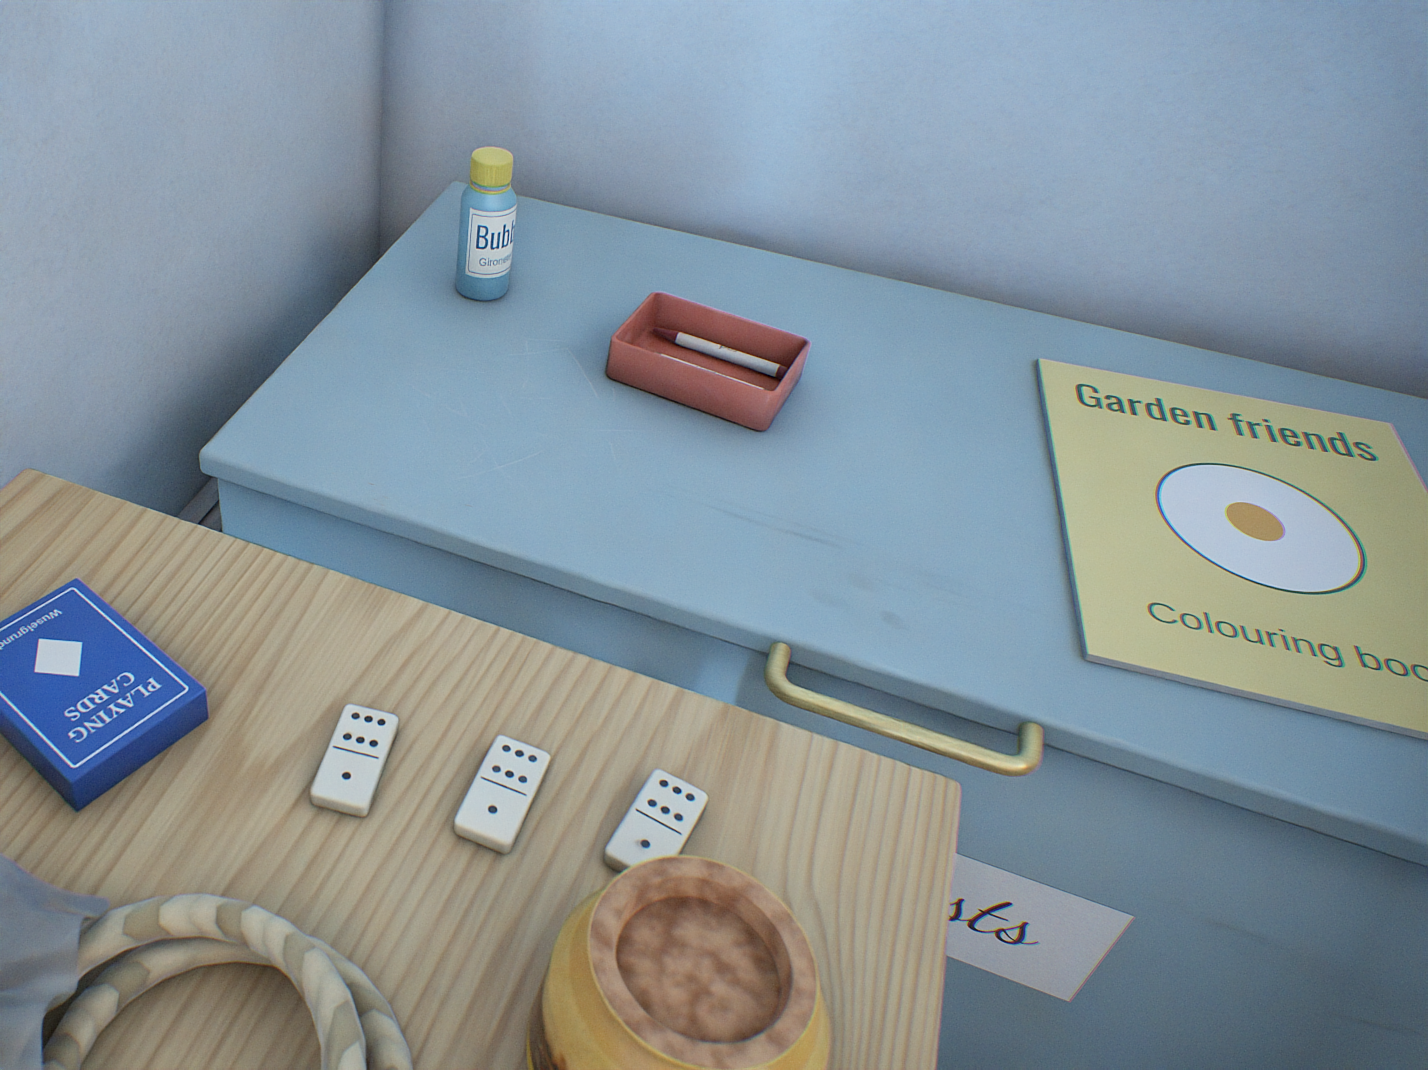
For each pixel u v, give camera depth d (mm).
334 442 719
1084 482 705
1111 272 874
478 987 419
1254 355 867
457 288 854
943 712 607
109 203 705
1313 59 753
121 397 777
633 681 529
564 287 868
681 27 898
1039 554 663
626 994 348
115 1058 396
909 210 907
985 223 890
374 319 826
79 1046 387
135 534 592
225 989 415
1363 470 723
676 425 744
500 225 811
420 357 792
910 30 836
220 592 563
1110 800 596
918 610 626
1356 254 805
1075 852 624
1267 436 747
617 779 488
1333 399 790
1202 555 659
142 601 557
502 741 491
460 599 704
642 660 672
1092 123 824
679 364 743
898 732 571
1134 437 742
